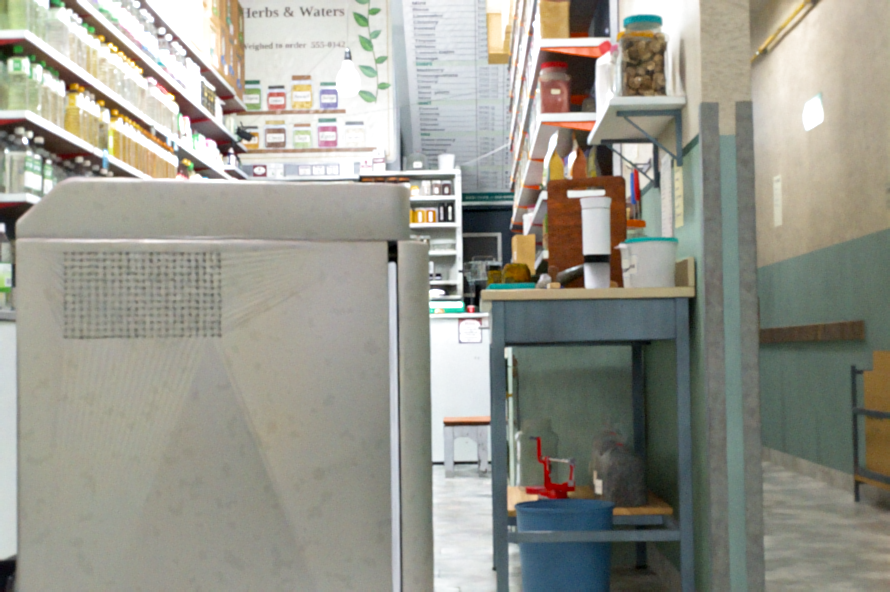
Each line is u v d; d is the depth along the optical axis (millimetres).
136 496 2104
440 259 11256
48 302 2082
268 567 2155
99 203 2123
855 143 6698
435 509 6415
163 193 2150
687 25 3638
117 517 2095
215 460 2140
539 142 5903
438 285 11233
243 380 2157
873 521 5714
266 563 2154
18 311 2071
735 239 3417
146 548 2105
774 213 8530
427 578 2238
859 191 6642
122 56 7181
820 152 7376
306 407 2183
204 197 2168
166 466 2119
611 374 4674
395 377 2243
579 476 4662
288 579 2163
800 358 7912
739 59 3435
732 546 3385
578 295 3559
